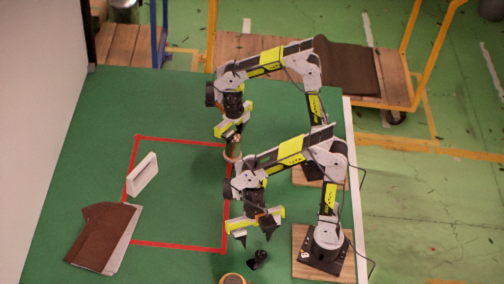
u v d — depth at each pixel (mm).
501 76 3706
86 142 1956
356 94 3146
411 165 3164
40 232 1736
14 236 1563
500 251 2864
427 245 2855
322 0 4065
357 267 1733
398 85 3229
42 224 1753
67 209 1790
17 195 1555
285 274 1700
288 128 2048
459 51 3829
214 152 1960
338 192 1891
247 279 1683
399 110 3172
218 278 1679
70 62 1923
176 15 3844
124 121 2023
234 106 1753
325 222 1586
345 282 1690
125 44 3294
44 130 1729
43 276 1650
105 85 2128
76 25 1941
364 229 2887
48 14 1635
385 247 2832
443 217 2966
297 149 1404
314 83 1640
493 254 2850
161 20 3801
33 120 1619
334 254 1680
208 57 2975
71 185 1845
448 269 2780
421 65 3700
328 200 1508
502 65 3779
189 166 1917
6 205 1480
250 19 3863
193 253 1723
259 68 1620
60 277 1651
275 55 1606
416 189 3064
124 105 2070
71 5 1853
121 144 1958
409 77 3278
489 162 3225
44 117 1715
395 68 3319
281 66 1599
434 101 3497
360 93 3152
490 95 3578
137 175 1833
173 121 2035
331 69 3208
